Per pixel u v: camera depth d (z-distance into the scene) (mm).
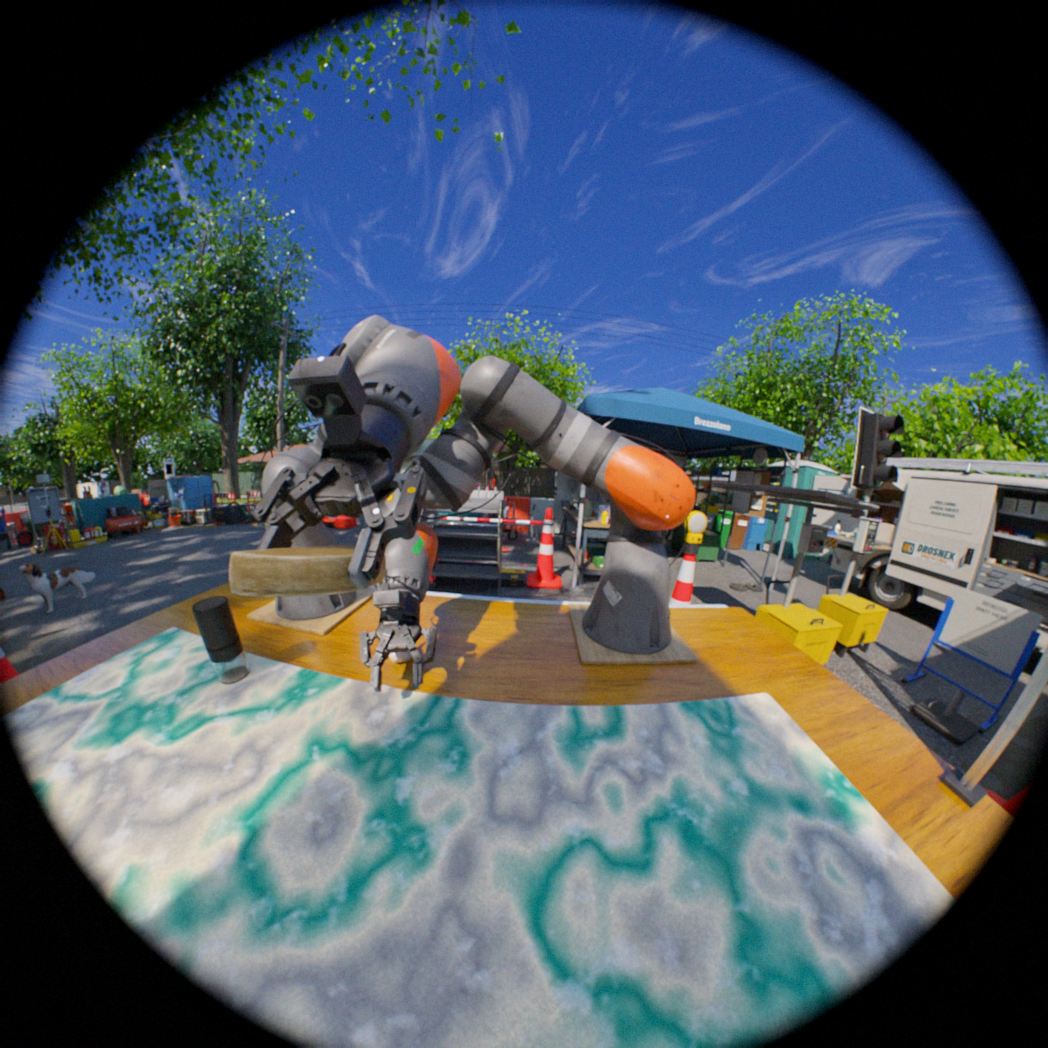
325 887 146
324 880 152
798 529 4911
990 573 1245
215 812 170
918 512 2043
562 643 646
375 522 180
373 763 301
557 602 877
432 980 97
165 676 318
